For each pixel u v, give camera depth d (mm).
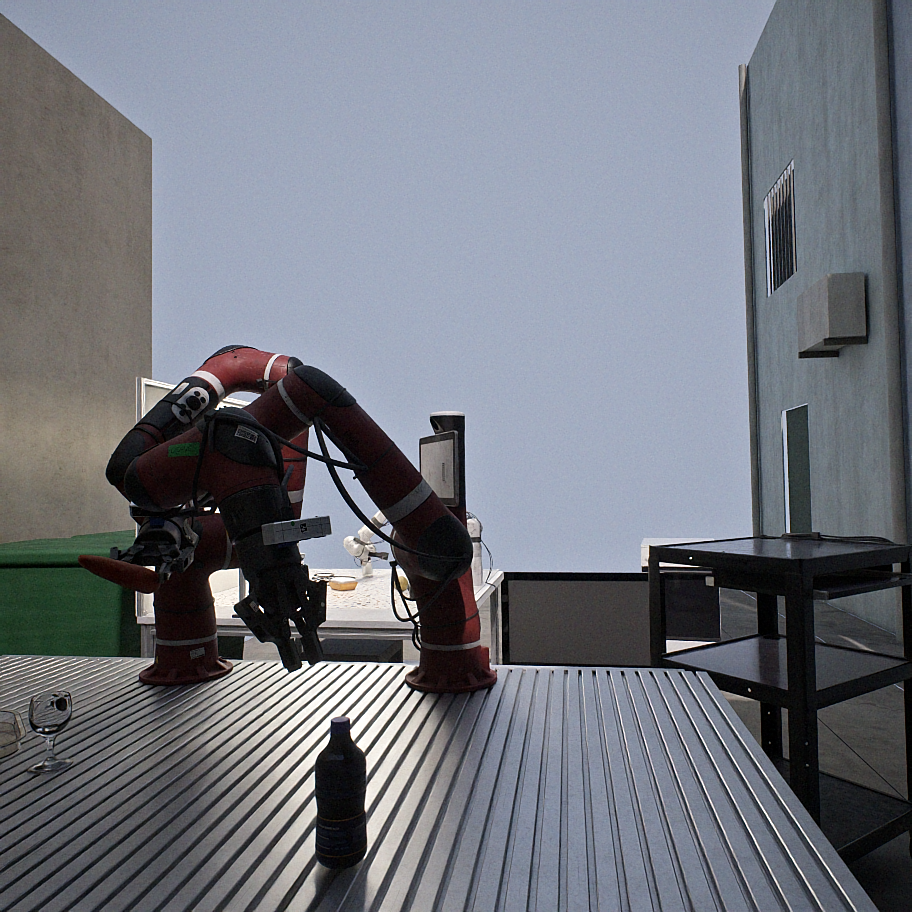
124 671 1725
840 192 6655
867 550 2204
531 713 1400
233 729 1301
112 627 2843
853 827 2205
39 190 3655
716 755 1142
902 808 2325
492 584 3536
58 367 3766
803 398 7791
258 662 1792
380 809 971
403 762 1134
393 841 884
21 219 3528
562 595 4506
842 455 6739
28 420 3547
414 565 1406
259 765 1131
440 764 1149
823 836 879
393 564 1567
